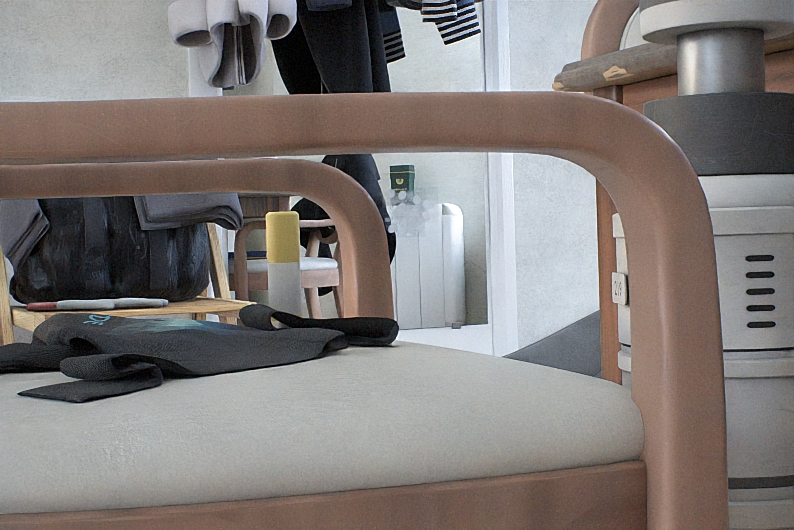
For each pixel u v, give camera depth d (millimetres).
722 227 836
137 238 2330
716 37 881
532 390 674
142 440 591
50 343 835
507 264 3144
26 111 553
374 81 2835
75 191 1004
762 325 836
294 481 600
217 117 565
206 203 2363
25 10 2654
